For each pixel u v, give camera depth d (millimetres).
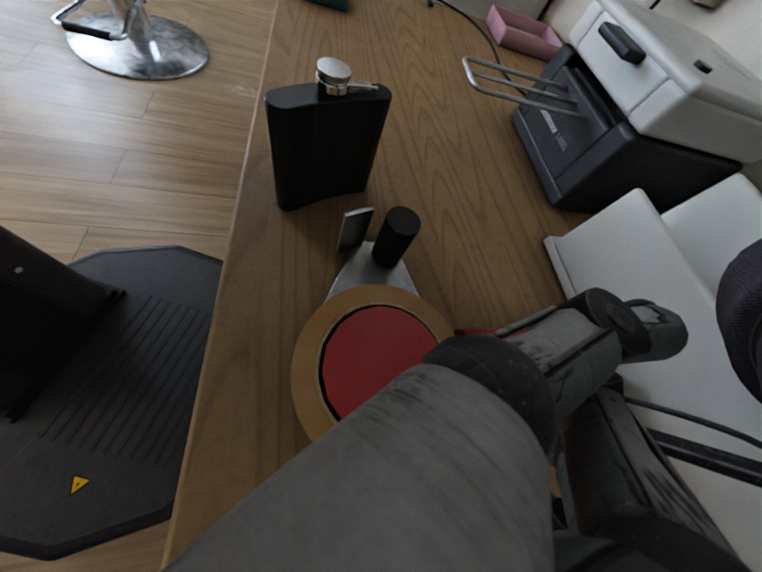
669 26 294
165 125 1147
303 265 221
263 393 173
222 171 1120
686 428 188
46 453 464
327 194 252
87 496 455
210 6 1621
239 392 170
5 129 955
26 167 916
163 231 944
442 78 430
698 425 183
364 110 192
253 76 1441
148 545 616
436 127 363
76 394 508
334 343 146
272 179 251
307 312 204
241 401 168
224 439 158
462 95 422
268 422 167
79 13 1305
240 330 186
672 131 253
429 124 362
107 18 1297
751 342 93
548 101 355
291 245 226
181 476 147
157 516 467
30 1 1255
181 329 602
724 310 106
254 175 248
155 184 1015
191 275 659
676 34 283
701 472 180
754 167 337
